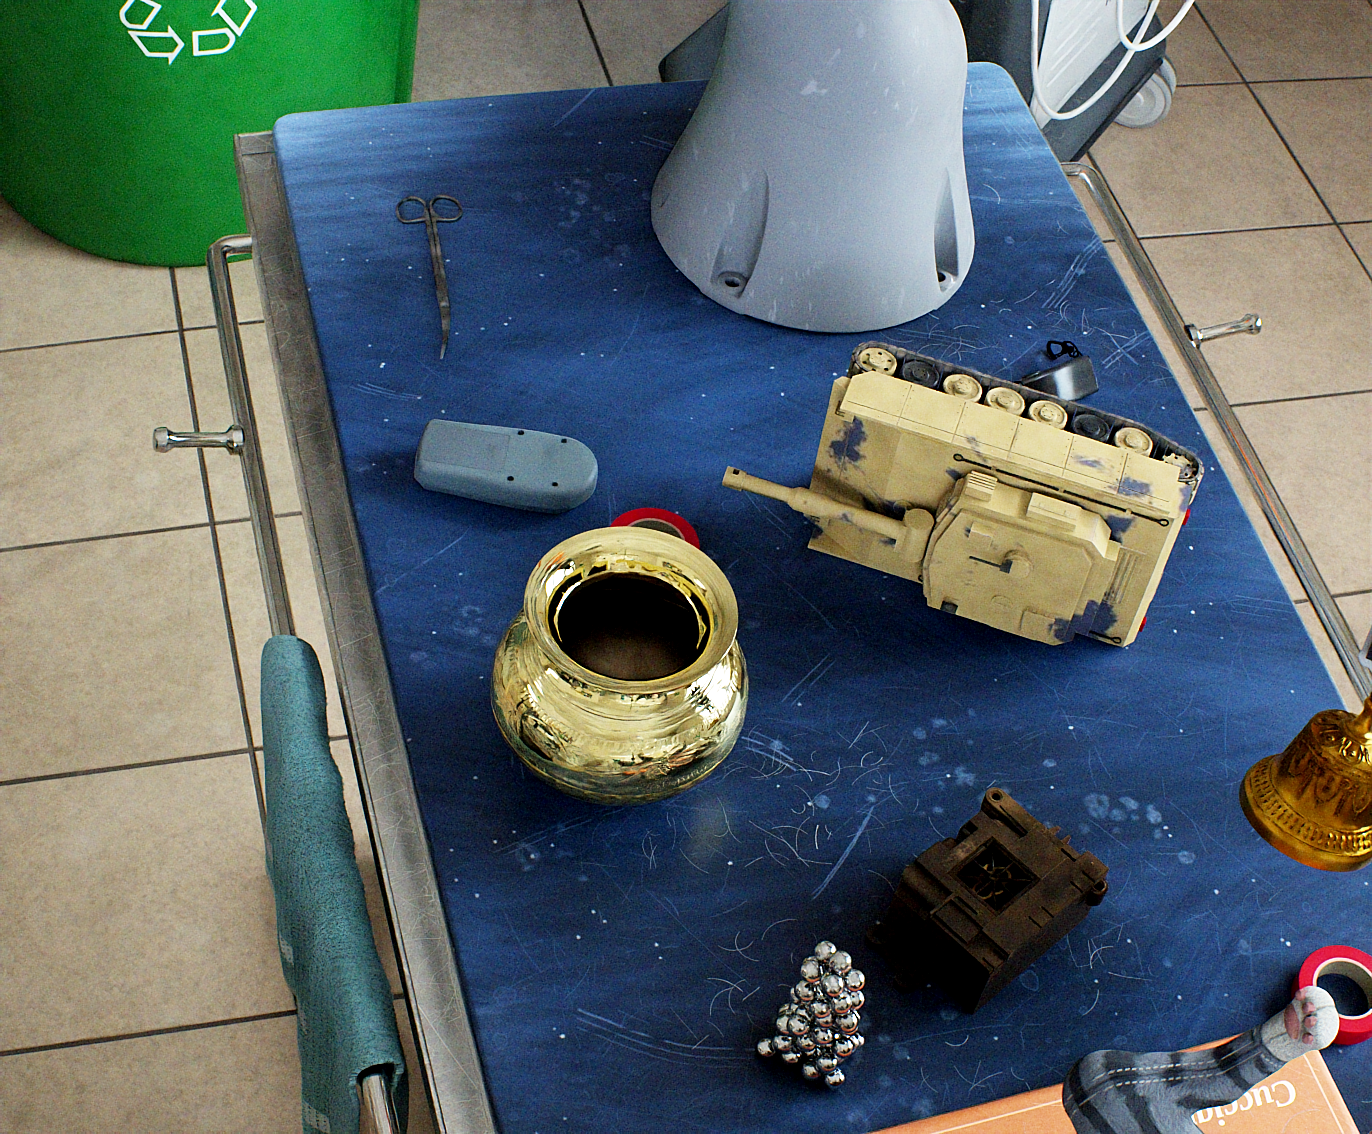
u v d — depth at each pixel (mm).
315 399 1639
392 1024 1313
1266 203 3024
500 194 1713
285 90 2546
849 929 1339
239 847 2213
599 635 1420
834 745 1423
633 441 1567
